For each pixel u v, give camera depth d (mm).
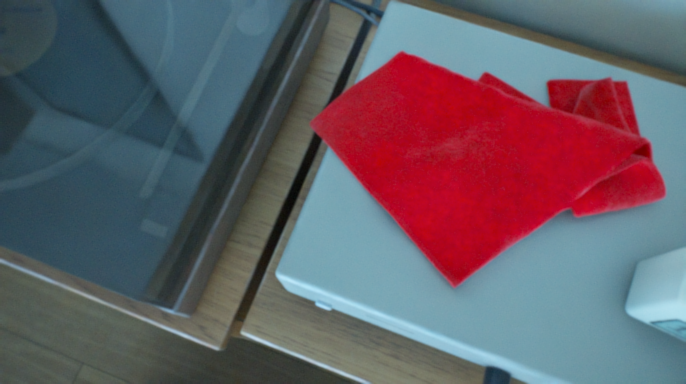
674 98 393
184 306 373
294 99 493
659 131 382
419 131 375
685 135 381
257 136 410
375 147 373
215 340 411
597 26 504
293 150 473
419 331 332
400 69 394
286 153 472
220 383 1121
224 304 422
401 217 348
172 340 1153
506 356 323
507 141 362
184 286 366
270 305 422
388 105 386
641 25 484
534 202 344
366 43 518
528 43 411
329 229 353
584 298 337
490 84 394
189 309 387
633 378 319
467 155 354
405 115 381
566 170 346
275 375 1127
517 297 337
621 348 325
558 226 355
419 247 344
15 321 1166
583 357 323
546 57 406
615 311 334
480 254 337
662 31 481
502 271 343
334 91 507
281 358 1140
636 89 396
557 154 353
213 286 427
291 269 343
